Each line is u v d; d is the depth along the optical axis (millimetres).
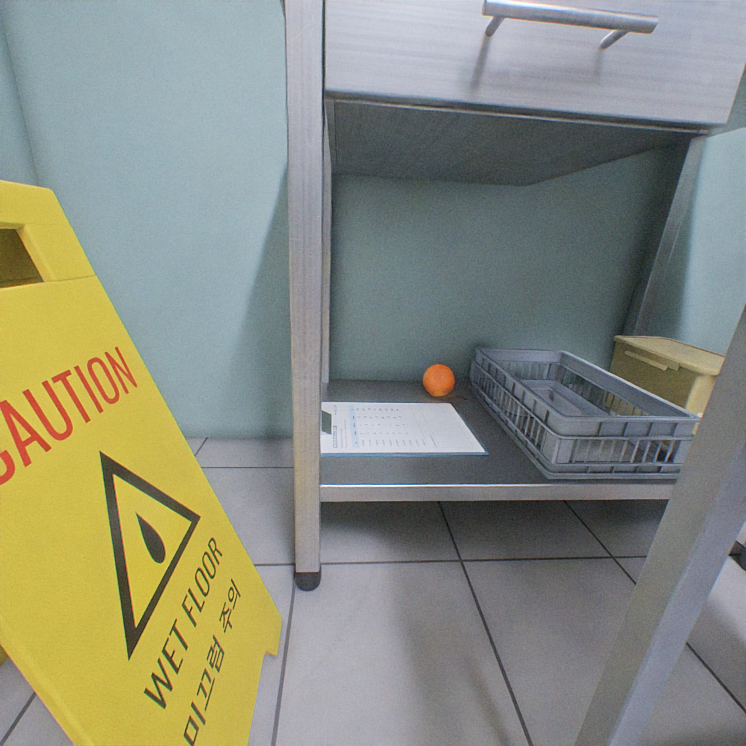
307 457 527
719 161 911
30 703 450
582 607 611
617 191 916
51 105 774
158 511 347
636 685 247
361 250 918
